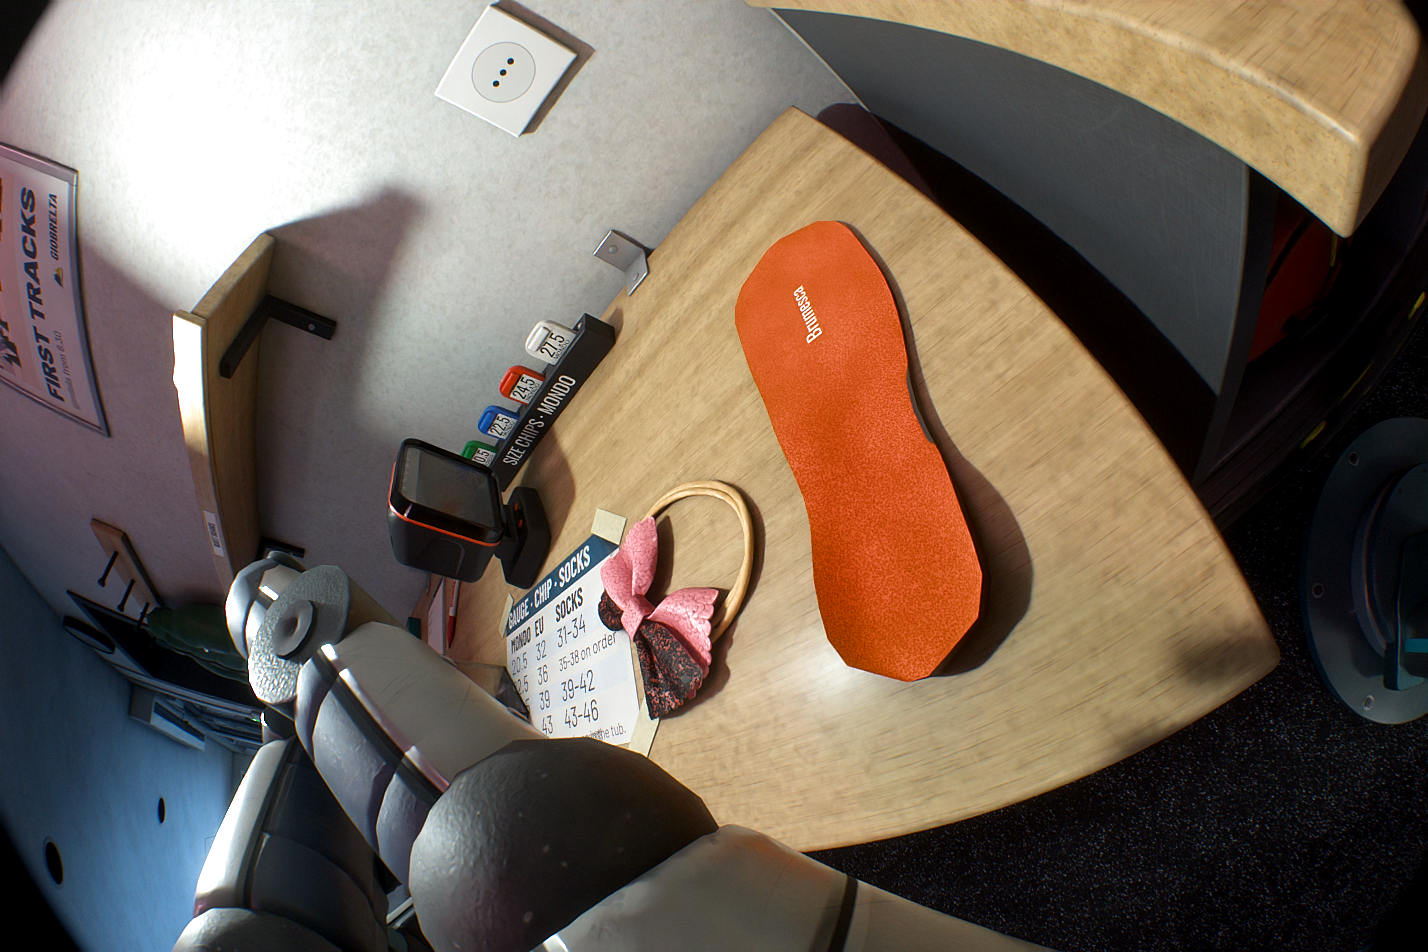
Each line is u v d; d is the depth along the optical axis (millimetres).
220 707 1477
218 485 335
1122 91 64
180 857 1137
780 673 192
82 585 508
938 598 149
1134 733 91
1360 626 284
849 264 227
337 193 296
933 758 134
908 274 204
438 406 515
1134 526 111
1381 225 95
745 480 244
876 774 146
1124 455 119
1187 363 142
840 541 183
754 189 326
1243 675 72
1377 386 331
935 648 137
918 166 368
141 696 1168
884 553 171
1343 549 349
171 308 281
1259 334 163
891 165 409
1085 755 99
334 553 681
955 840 750
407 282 388
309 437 484
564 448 427
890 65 200
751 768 185
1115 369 260
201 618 630
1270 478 332
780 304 257
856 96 325
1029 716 117
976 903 645
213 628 640
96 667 793
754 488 237
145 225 206
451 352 465
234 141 212
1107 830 542
